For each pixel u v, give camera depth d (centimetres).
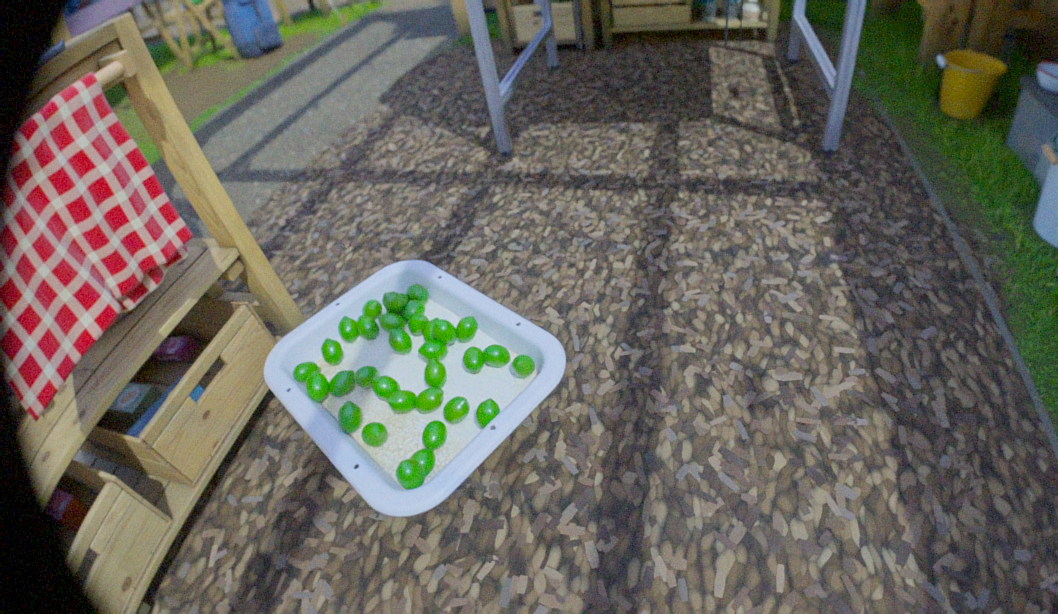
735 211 153.0
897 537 81.3
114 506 75.3
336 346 109.8
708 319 122.4
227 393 101.6
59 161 59.8
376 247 158.0
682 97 216.1
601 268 140.1
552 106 222.6
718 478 93.4
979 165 159.4
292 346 110.7
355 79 281.8
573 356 118.2
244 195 195.0
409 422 97.9
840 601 75.4
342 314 118.0
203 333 118.7
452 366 107.5
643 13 258.8
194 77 346.0
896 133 178.4
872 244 135.7
